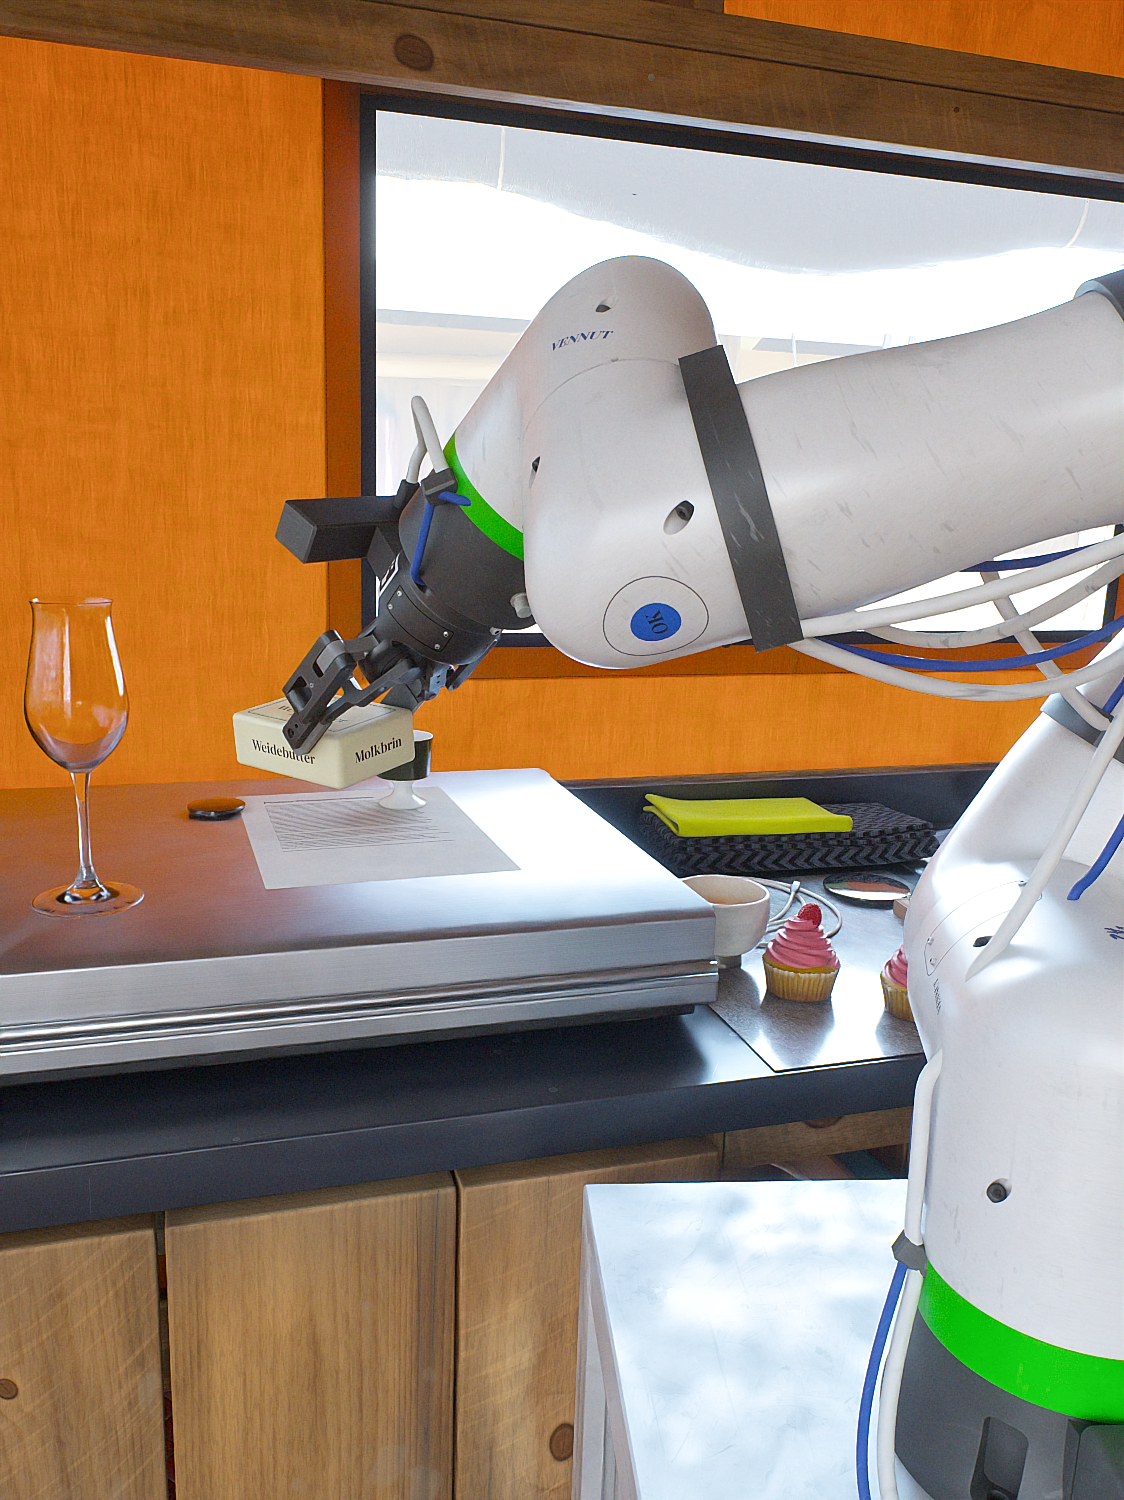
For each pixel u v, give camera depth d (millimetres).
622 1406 584
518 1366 862
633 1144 857
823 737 1635
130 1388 777
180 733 1384
